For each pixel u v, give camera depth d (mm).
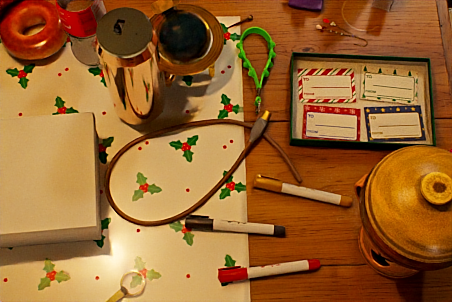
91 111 1010
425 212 759
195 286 920
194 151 989
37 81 1027
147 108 954
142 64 854
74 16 917
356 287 922
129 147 986
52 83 1026
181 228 949
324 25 1065
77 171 905
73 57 1042
